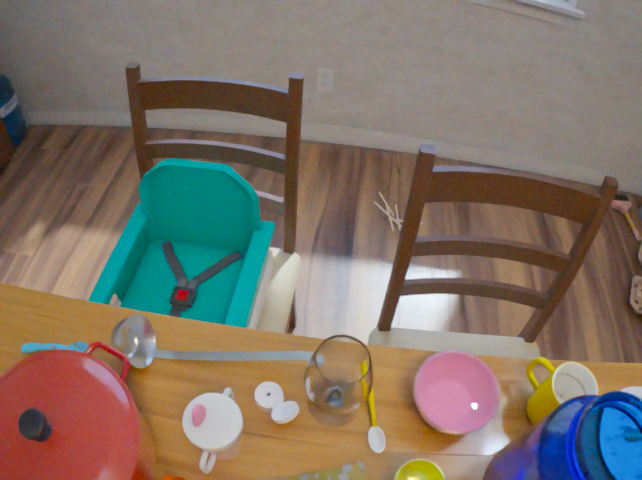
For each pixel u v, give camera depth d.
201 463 0.506
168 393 0.633
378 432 0.610
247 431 0.606
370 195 1.994
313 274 1.710
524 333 1.036
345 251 1.788
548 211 0.805
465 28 1.670
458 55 1.772
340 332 1.559
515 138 2.049
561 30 1.579
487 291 0.961
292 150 0.963
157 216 1.012
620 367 0.680
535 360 0.613
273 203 1.084
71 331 0.684
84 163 2.067
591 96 1.783
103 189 1.953
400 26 1.712
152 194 0.970
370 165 2.124
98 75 2.027
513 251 0.873
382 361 0.686
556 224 1.949
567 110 1.870
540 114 1.919
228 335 0.702
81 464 0.431
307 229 1.851
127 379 0.641
